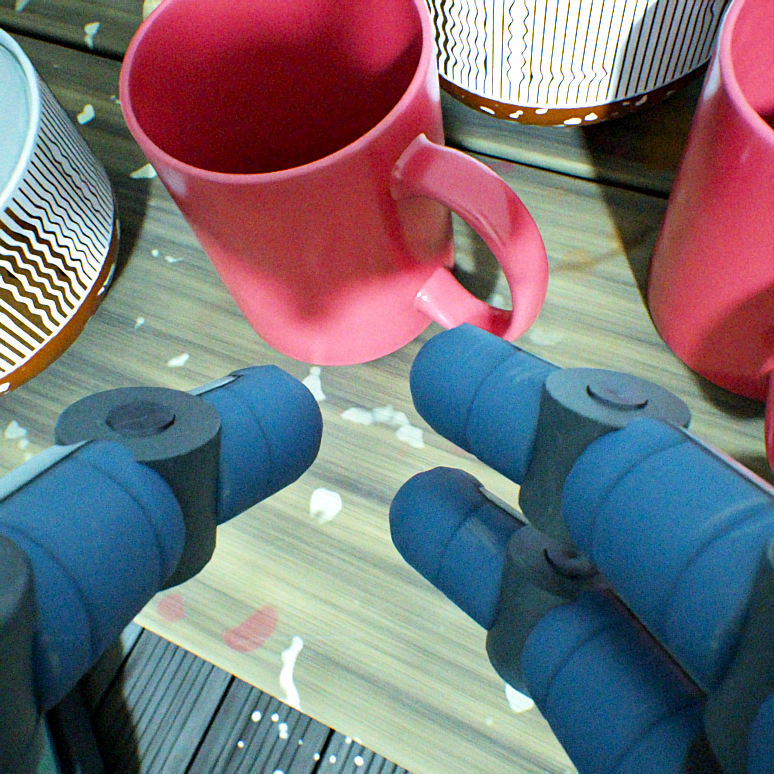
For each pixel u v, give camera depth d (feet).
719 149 0.572
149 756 3.201
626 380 0.297
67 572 0.226
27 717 0.212
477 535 0.331
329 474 0.802
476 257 0.891
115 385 0.892
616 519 0.241
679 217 0.678
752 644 0.195
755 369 0.715
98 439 0.276
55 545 0.227
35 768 0.221
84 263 0.792
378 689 0.705
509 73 0.793
